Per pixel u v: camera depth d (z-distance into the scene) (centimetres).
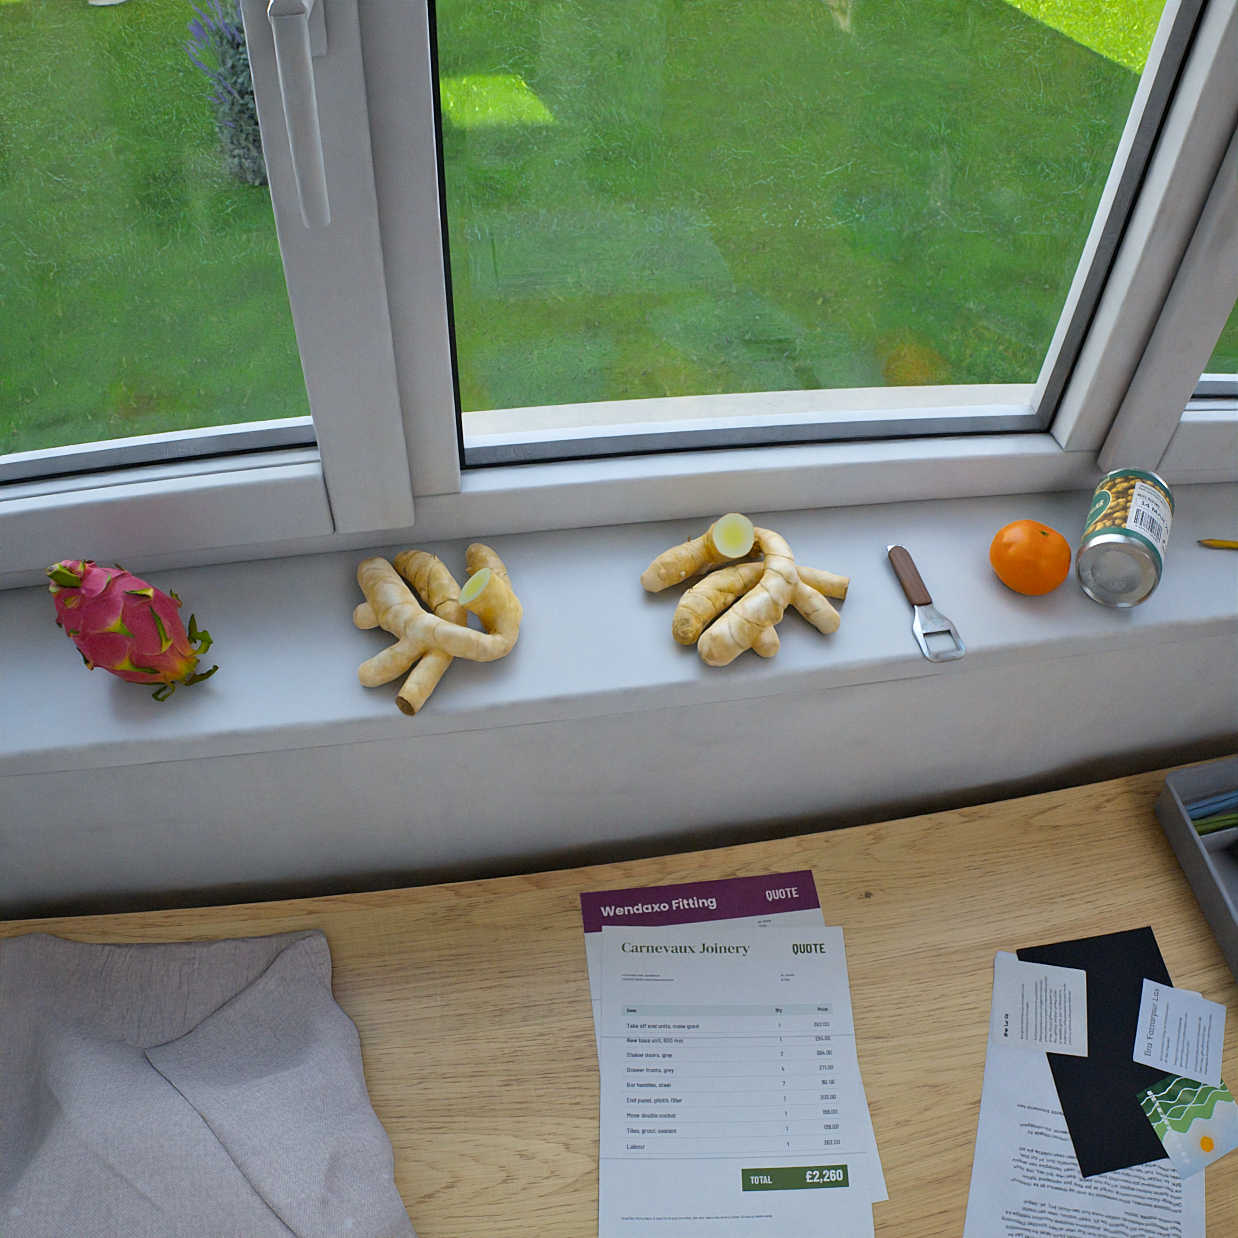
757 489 82.0
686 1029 77.7
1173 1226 66.4
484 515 79.1
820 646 74.9
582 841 94.3
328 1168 61.9
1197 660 90.6
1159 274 70.7
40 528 68.5
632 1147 71.2
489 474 78.6
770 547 77.2
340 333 61.8
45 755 65.7
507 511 79.2
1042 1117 72.8
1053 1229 66.7
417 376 68.0
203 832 82.6
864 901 85.9
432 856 91.8
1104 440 84.2
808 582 76.8
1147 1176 69.1
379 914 83.3
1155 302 72.8
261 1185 58.2
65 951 77.7
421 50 50.9
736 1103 73.7
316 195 49.8
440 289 63.2
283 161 52.3
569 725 79.4
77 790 75.1
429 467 74.4
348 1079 69.2
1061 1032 77.5
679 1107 73.4
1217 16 55.9
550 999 79.1
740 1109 73.4
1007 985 80.6
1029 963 81.9
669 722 81.5
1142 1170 69.5
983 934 83.9
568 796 87.6
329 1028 73.4
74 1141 59.1
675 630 73.4
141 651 65.7
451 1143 70.8
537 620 75.5
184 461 71.1
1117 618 78.3
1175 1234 66.0
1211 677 93.9
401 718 69.4
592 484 78.6
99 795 76.1
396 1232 62.1
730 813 95.2
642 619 76.0
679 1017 78.4
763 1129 72.4
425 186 57.4
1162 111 62.7
